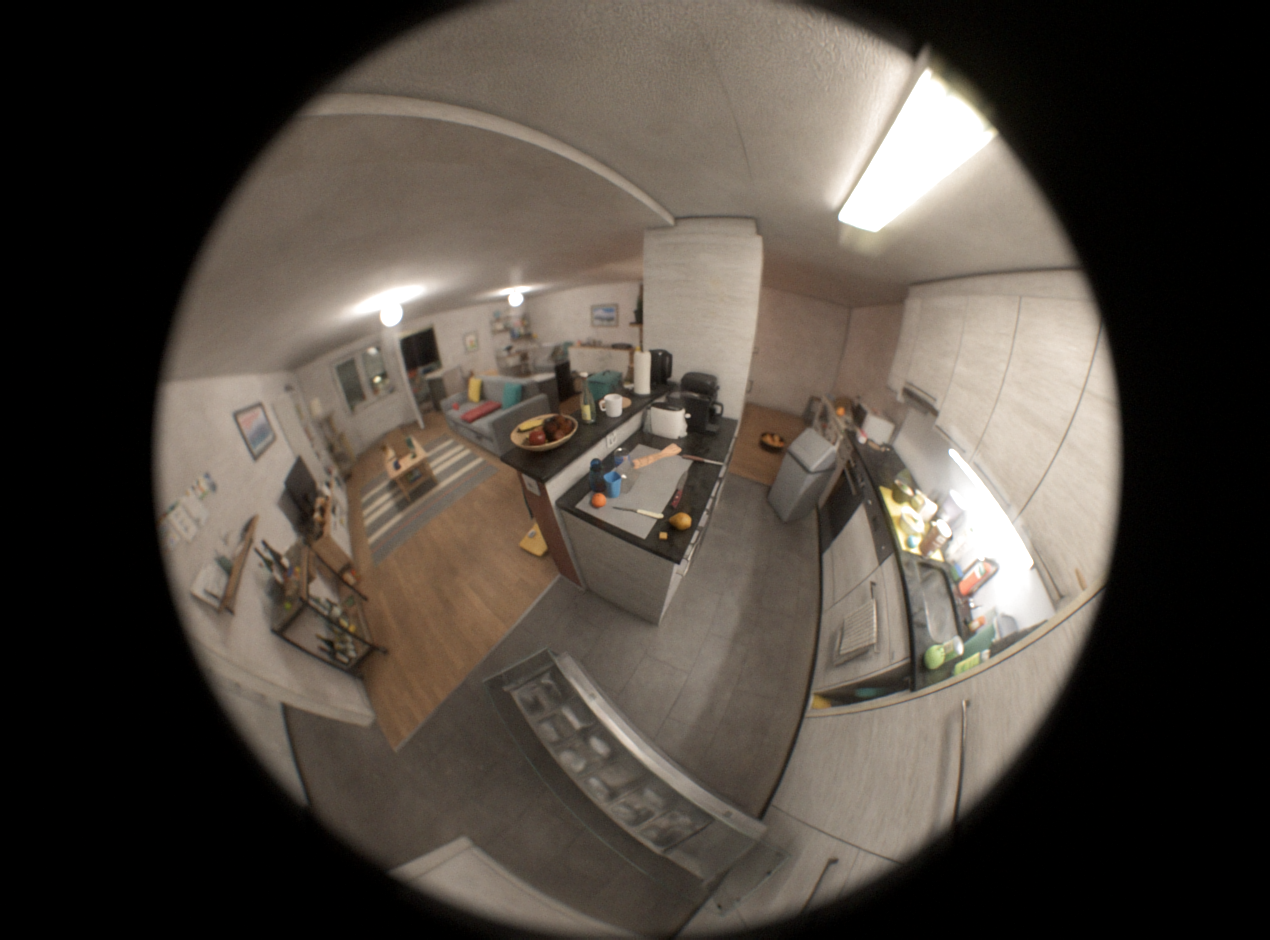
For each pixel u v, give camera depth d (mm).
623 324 4955
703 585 1513
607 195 697
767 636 1137
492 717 665
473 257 1316
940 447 766
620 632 1245
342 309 805
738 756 524
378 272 700
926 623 312
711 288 1263
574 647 1143
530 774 415
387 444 3231
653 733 711
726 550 1753
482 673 886
